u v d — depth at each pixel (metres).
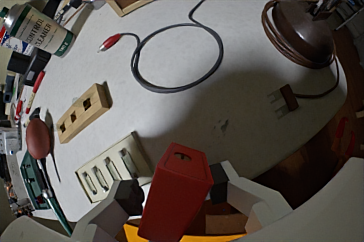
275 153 0.099
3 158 0.150
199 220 0.416
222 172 0.060
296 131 0.096
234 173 0.057
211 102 0.110
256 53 0.104
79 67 0.141
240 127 0.106
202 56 0.113
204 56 0.113
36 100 0.169
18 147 0.181
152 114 0.119
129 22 0.129
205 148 0.110
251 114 0.104
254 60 0.105
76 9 0.164
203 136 0.111
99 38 0.137
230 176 0.056
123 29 0.130
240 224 0.764
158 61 0.120
